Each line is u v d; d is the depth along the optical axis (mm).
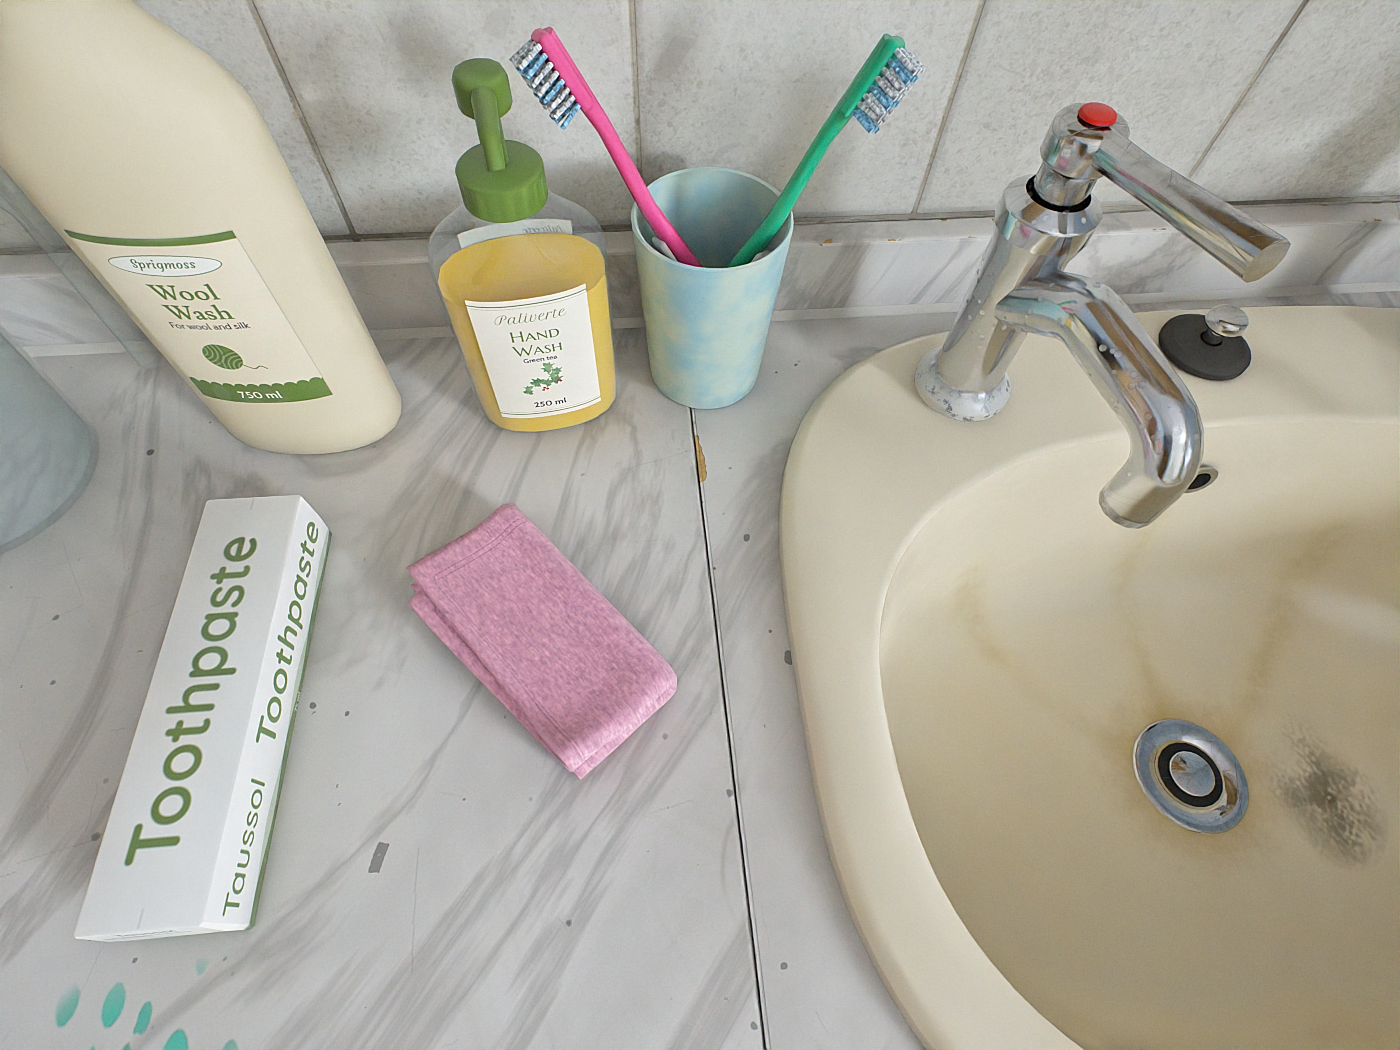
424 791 286
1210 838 420
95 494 351
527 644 300
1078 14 318
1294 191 411
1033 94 347
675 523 352
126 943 257
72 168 230
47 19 204
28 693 301
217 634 281
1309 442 402
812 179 375
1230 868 412
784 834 281
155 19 225
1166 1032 357
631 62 317
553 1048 245
